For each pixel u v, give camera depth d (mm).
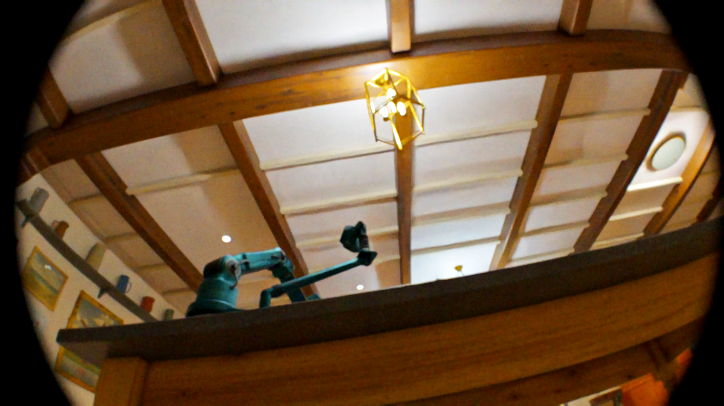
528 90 2465
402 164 2643
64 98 1959
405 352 501
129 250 3242
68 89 1925
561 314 512
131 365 490
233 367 509
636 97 2601
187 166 2585
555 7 1993
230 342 491
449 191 3204
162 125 2000
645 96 2599
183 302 4125
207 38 1868
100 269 2906
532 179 2982
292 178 2829
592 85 2479
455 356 488
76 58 1788
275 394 473
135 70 1953
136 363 493
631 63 2054
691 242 471
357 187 3006
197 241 3275
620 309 500
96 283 2791
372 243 3676
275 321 457
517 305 524
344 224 3371
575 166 3085
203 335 463
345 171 2847
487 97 2475
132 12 1645
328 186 2951
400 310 476
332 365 498
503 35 2072
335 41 2036
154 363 521
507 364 469
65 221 2434
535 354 473
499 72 2039
